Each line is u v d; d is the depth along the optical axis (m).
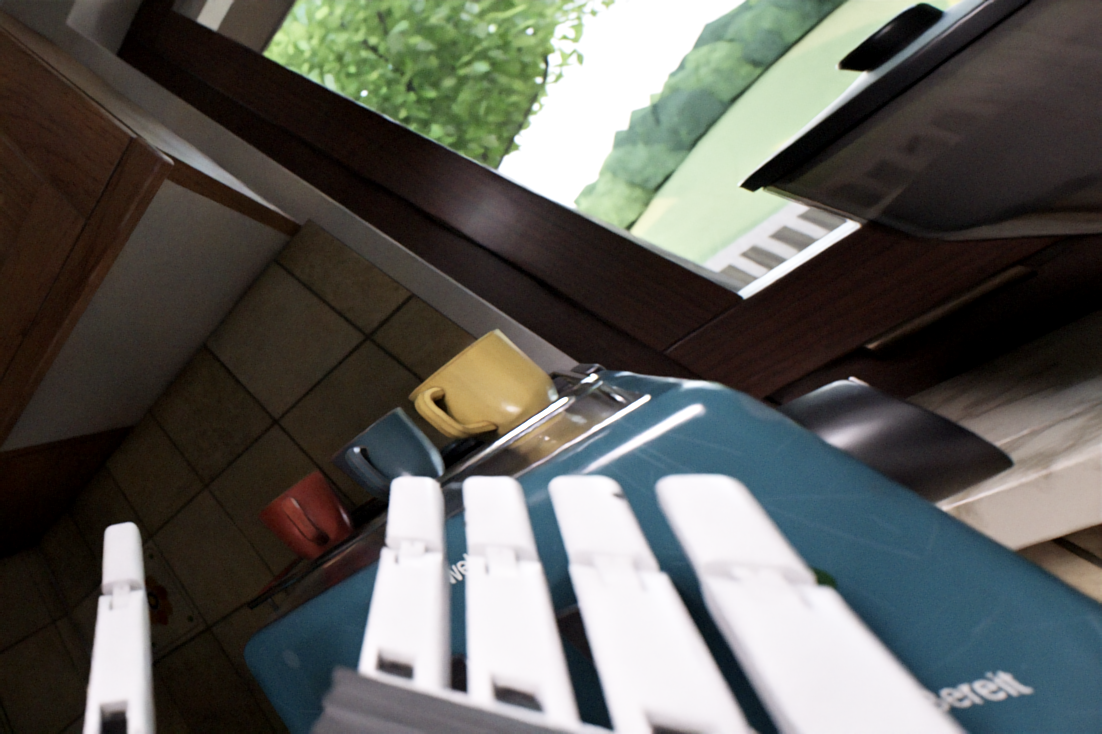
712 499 0.104
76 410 0.575
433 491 0.143
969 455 0.138
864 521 0.120
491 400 0.224
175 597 0.686
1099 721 0.100
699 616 0.138
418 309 0.457
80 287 0.349
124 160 0.313
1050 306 0.314
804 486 0.126
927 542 0.114
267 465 0.576
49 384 0.491
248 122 0.735
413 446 0.265
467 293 0.435
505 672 0.088
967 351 0.334
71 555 0.861
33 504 0.750
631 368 0.451
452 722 0.073
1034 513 0.234
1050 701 0.104
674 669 0.079
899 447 0.145
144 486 0.725
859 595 0.120
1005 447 0.257
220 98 0.771
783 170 0.211
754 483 0.132
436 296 0.452
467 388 0.229
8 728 0.683
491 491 0.132
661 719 0.075
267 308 0.571
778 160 0.209
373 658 0.100
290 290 0.549
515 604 0.100
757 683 0.079
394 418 0.273
